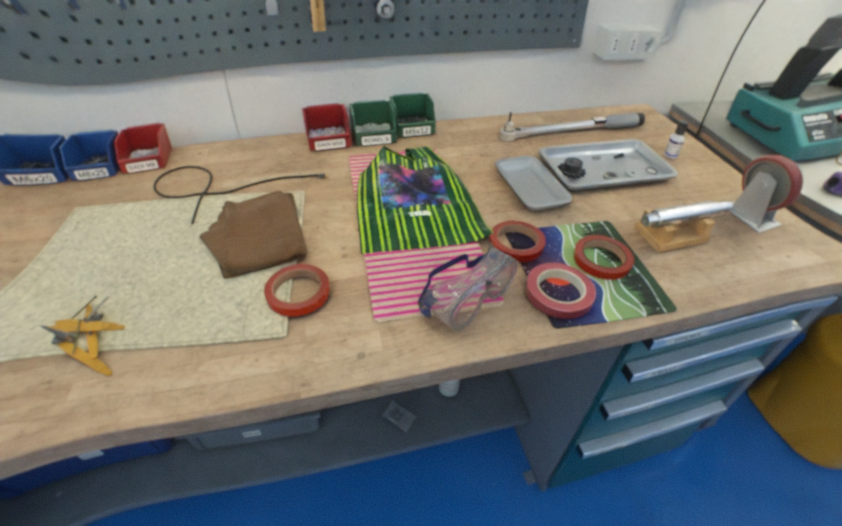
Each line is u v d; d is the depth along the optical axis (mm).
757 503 1367
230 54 1019
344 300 752
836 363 1311
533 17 1158
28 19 894
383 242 856
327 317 724
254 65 1052
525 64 1243
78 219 888
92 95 1002
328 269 807
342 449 1292
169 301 733
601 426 1091
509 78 1260
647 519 1324
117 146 997
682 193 1030
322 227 895
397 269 806
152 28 934
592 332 719
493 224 920
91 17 900
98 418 577
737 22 1309
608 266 832
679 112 1408
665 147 1195
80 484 1180
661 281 810
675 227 905
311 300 721
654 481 1413
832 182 1054
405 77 1183
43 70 943
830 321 1418
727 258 864
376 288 769
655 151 1175
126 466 1214
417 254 838
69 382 615
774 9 1317
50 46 920
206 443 1243
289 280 778
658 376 980
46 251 813
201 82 1056
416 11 1065
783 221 967
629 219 947
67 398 597
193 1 922
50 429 566
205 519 1284
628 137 1227
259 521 1293
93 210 912
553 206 957
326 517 1315
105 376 625
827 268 852
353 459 1272
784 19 1350
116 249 823
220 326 699
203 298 741
